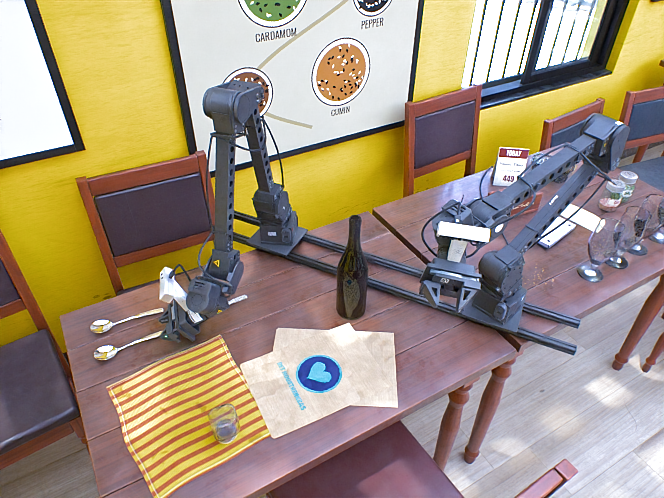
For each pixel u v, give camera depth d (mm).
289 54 1811
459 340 1295
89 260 1892
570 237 1625
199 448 1063
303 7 1740
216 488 1000
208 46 1652
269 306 1378
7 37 1369
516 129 2749
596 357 2208
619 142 1165
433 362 1241
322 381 1192
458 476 1798
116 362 1229
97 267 1926
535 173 1104
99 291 1990
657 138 2749
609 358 2205
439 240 1003
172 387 1176
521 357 2203
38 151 1570
